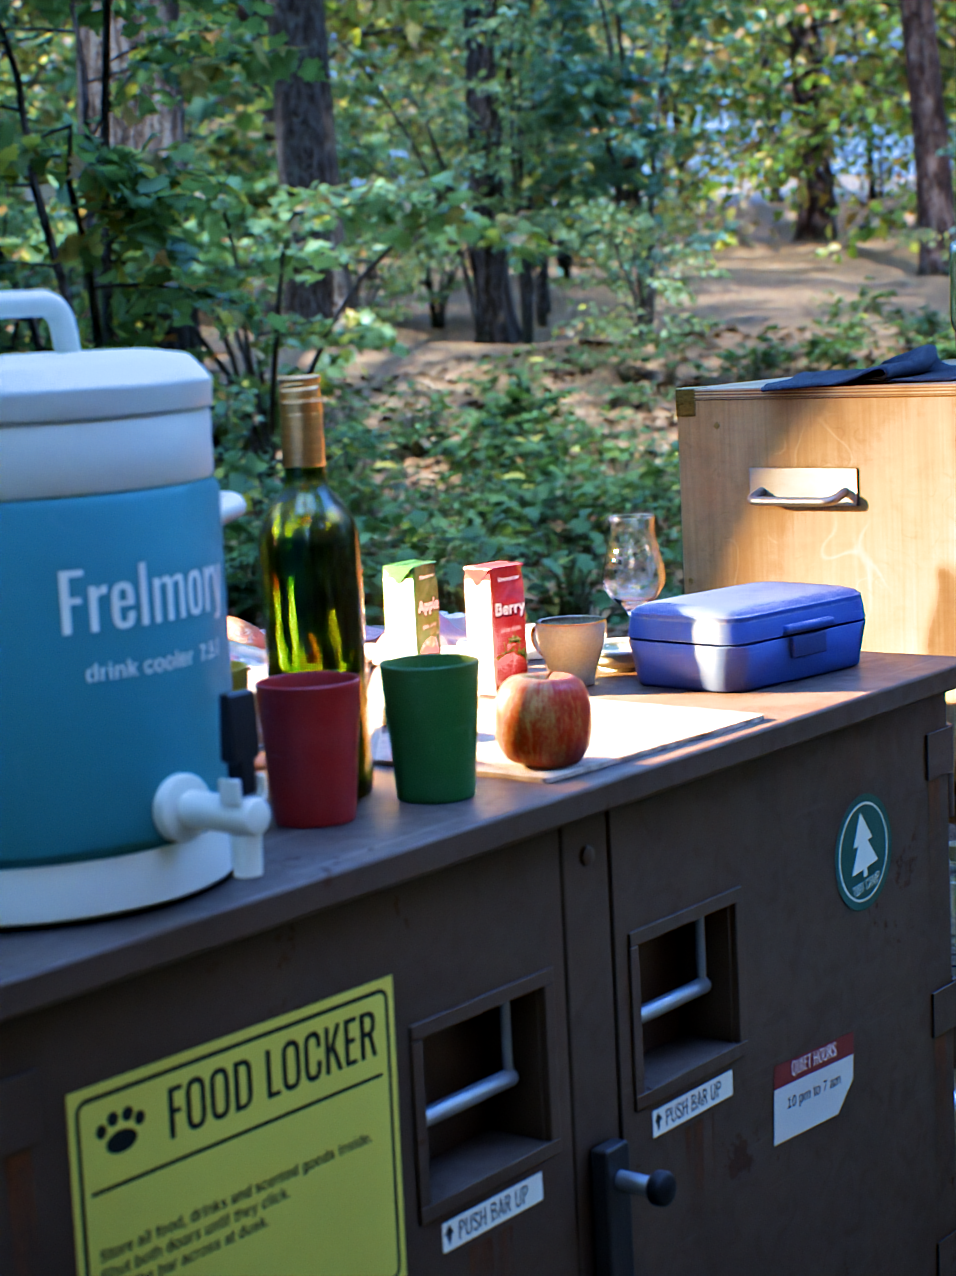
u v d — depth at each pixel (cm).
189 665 147.1
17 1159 137.5
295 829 167.9
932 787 226.9
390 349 1261.2
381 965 163.0
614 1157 183.4
